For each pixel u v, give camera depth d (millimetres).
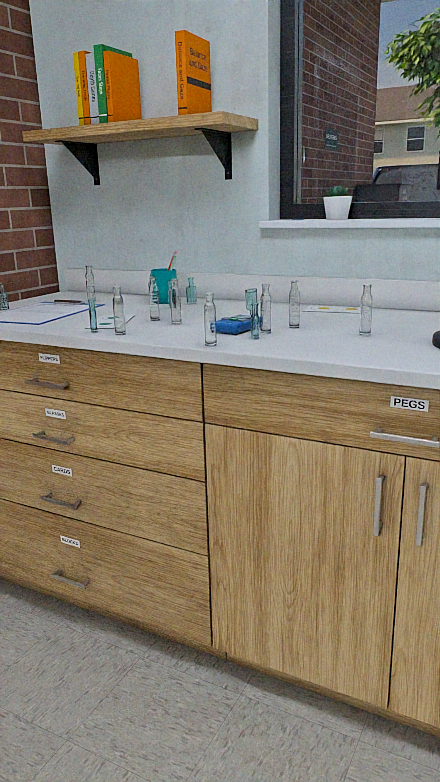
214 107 1786
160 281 1850
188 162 1874
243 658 1628
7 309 1855
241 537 1422
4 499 1806
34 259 2136
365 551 1277
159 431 1450
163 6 1774
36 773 1346
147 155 1934
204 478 1425
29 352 1582
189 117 1598
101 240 2111
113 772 1343
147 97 1879
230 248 1888
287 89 1757
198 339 1387
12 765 1367
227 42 1716
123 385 1463
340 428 1225
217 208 1871
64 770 1351
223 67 1741
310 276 1786
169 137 1872
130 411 1475
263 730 1439
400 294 1664
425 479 1171
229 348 1296
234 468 1376
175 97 1835
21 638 1766
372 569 1281
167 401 1413
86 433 1566
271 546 1388
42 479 1696
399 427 1167
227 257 1902
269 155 1757
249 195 1811
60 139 1840
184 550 1519
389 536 1241
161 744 1409
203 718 1476
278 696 1535
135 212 2014
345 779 1312
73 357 1514
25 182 2059
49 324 1607
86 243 2145
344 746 1391
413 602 1257
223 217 1870
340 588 1332
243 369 1293
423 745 1388
